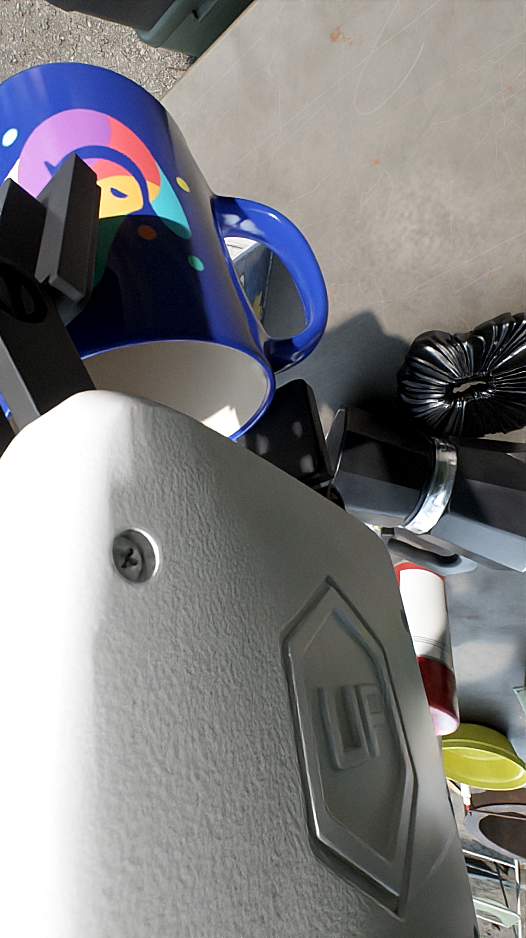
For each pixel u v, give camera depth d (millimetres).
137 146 115
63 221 71
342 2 257
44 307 64
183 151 133
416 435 343
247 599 51
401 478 327
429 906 58
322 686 59
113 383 173
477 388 350
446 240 312
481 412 352
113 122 115
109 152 110
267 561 58
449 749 734
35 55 1105
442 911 61
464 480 323
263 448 146
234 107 303
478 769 715
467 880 77
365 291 349
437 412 365
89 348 90
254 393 143
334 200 318
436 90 267
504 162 278
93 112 114
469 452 334
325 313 145
